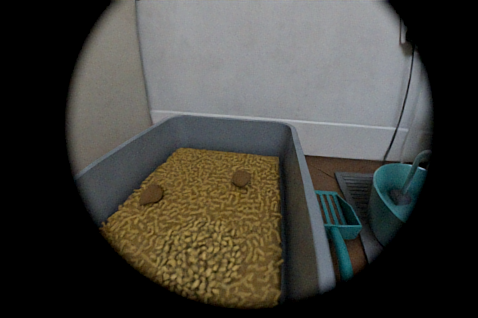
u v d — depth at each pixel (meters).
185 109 0.572
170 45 0.495
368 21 0.382
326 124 0.494
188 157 0.454
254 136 0.488
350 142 0.501
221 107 0.546
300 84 0.477
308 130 0.510
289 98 0.498
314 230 0.165
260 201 0.316
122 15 0.405
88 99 0.349
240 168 0.415
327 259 0.135
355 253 0.241
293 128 0.428
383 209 0.236
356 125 0.483
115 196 0.291
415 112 0.424
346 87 0.457
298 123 0.507
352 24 0.393
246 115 0.542
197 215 0.286
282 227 0.295
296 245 0.206
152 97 0.577
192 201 0.312
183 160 0.447
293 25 0.422
